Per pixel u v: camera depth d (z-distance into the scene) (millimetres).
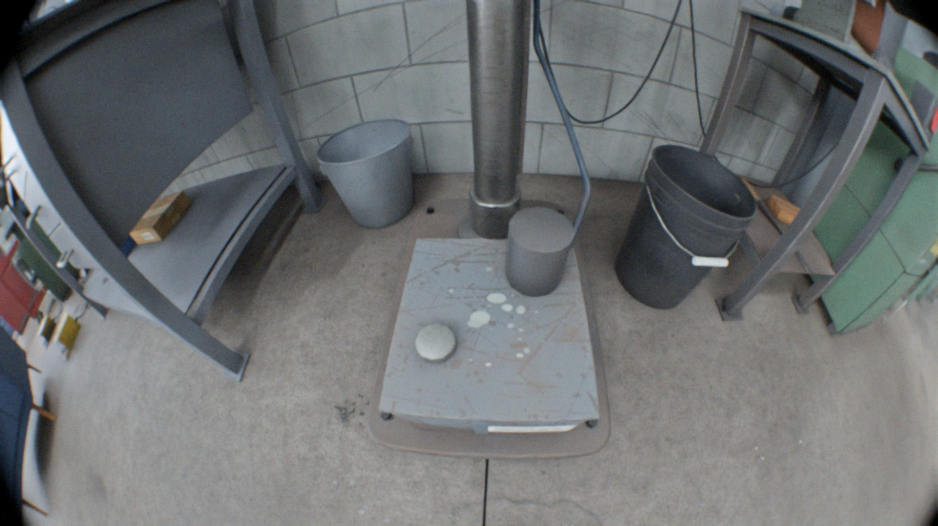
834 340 482
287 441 467
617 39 589
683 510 347
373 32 616
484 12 305
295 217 922
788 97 521
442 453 420
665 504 364
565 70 695
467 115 842
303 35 589
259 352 595
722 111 543
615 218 849
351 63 689
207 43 343
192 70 336
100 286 505
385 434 437
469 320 383
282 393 534
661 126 783
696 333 588
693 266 491
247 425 476
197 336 432
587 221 841
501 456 414
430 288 418
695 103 685
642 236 559
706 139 644
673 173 581
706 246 442
